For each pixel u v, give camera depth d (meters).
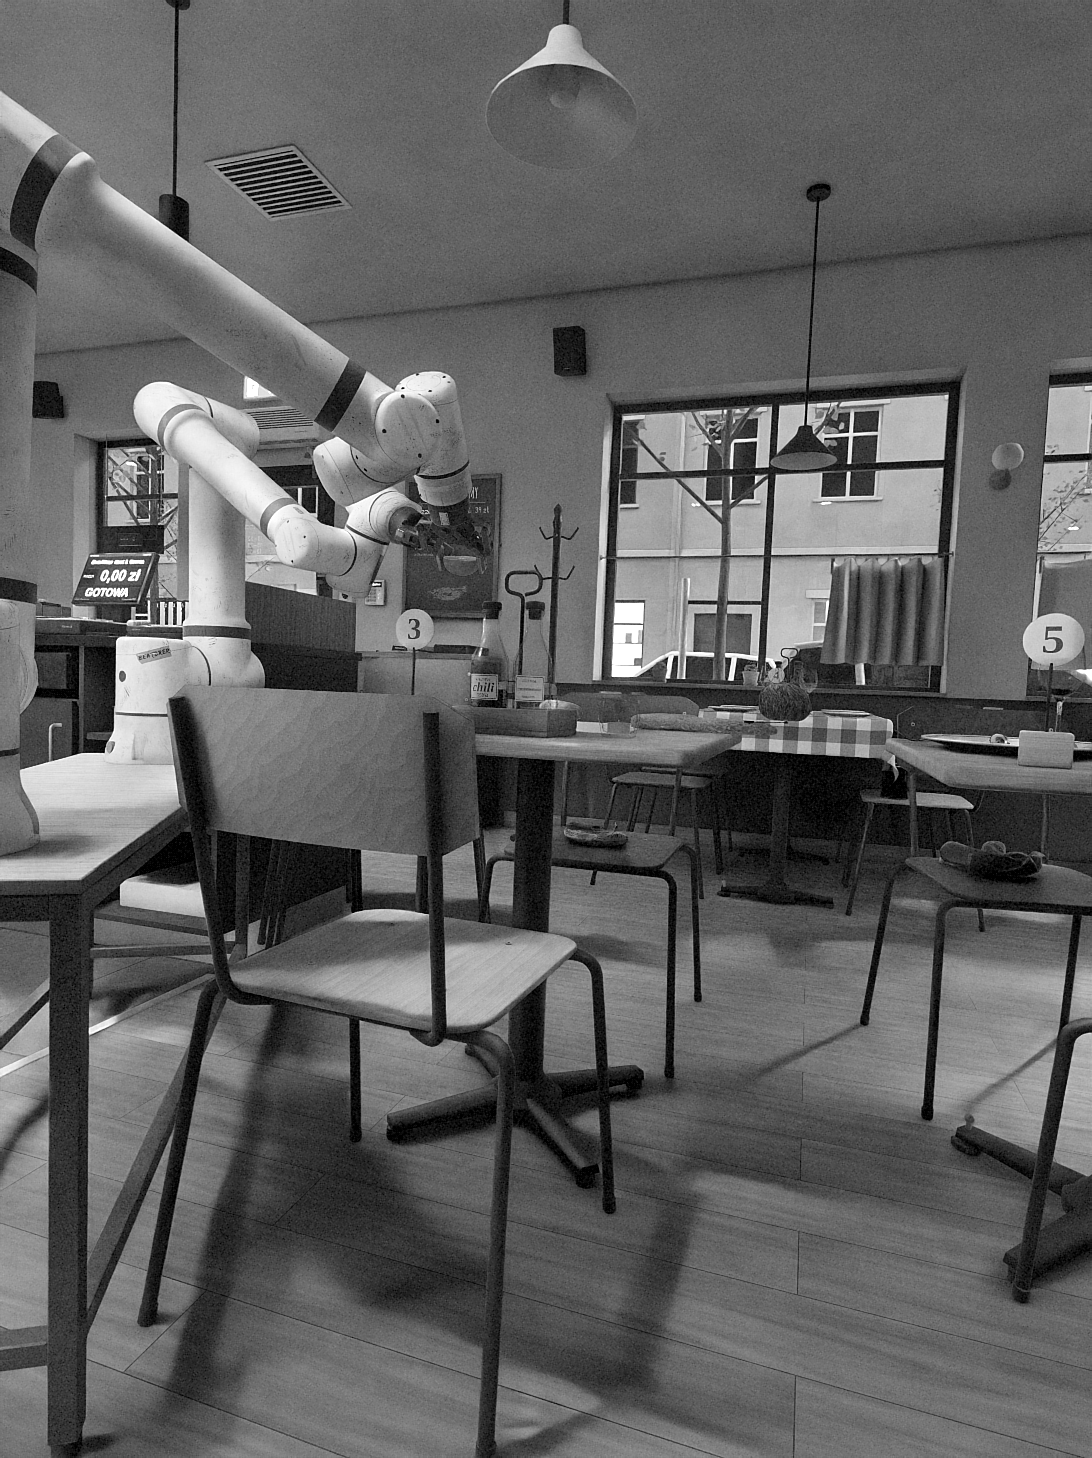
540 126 1.565
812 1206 1.319
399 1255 1.169
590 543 4.521
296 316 4.924
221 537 1.960
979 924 2.948
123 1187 1.089
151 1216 1.232
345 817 0.873
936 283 3.934
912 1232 1.265
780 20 2.623
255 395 5.103
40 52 2.886
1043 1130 1.079
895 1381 0.987
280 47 2.819
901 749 1.424
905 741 1.557
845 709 4.144
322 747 0.863
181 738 0.927
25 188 0.901
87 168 0.932
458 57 2.832
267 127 3.234
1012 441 3.862
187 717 0.932
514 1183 1.349
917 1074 1.800
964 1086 1.752
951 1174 1.424
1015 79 2.831
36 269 1.067
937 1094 1.712
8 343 1.024
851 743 2.987
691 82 2.905
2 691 0.908
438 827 0.831
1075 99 2.913
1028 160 3.249
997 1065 1.860
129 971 2.226
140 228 0.962
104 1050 1.760
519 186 3.551
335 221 3.881
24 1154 1.375
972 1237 1.259
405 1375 0.968
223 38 2.789
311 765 0.873
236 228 3.977
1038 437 3.828
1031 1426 0.933
